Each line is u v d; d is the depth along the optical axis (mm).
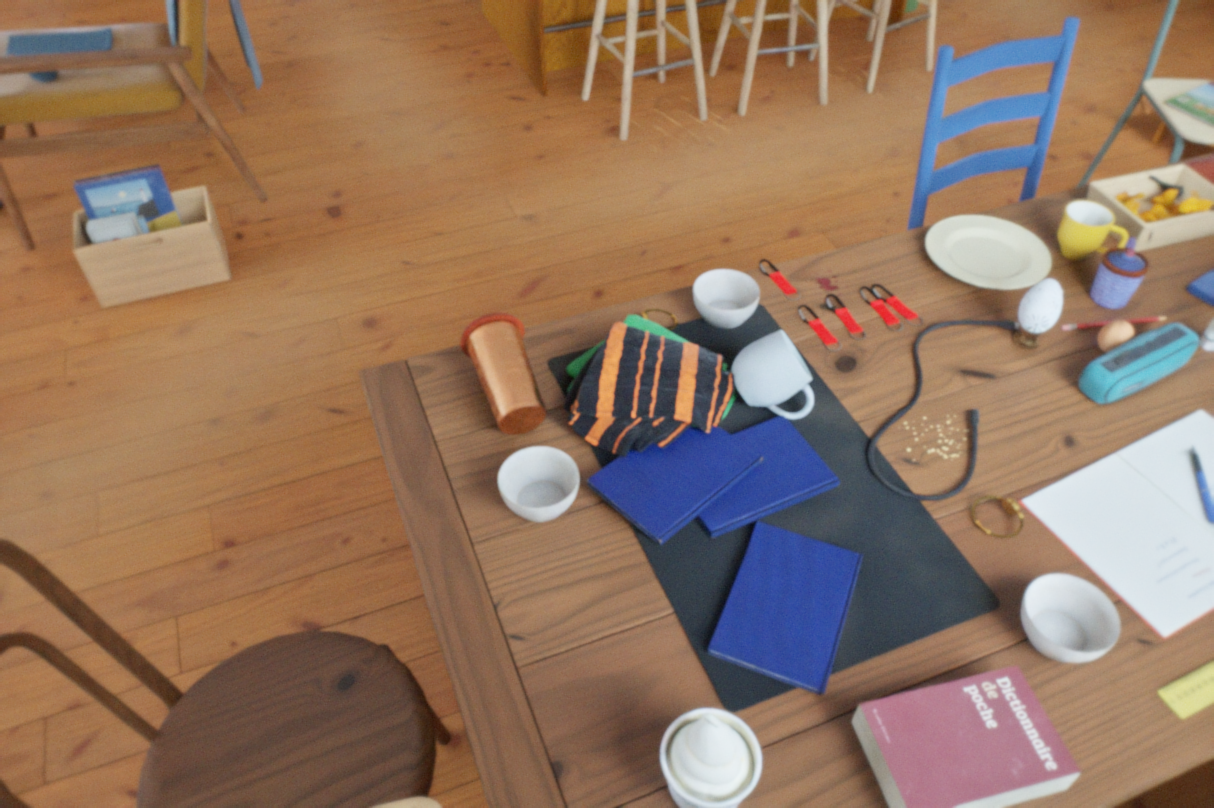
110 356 2467
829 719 971
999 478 1199
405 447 1237
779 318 1423
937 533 1134
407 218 2917
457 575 1095
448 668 1012
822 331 1398
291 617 1910
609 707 979
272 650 1354
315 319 2574
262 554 2020
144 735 1249
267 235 2853
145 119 3361
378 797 1206
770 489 1169
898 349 1374
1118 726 963
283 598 1942
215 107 3422
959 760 896
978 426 1264
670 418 1204
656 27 3664
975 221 1576
